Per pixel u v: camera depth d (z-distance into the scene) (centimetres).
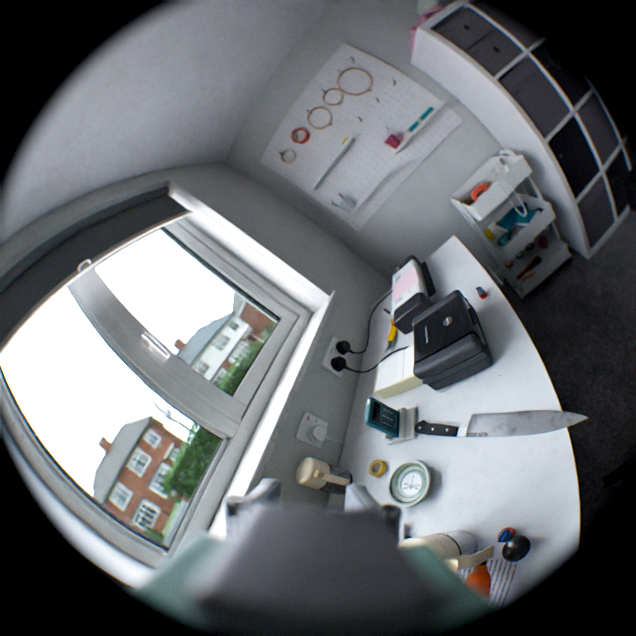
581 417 9.9
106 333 40.0
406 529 19.9
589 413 26.4
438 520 17.6
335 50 54.2
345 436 55.7
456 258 62.6
